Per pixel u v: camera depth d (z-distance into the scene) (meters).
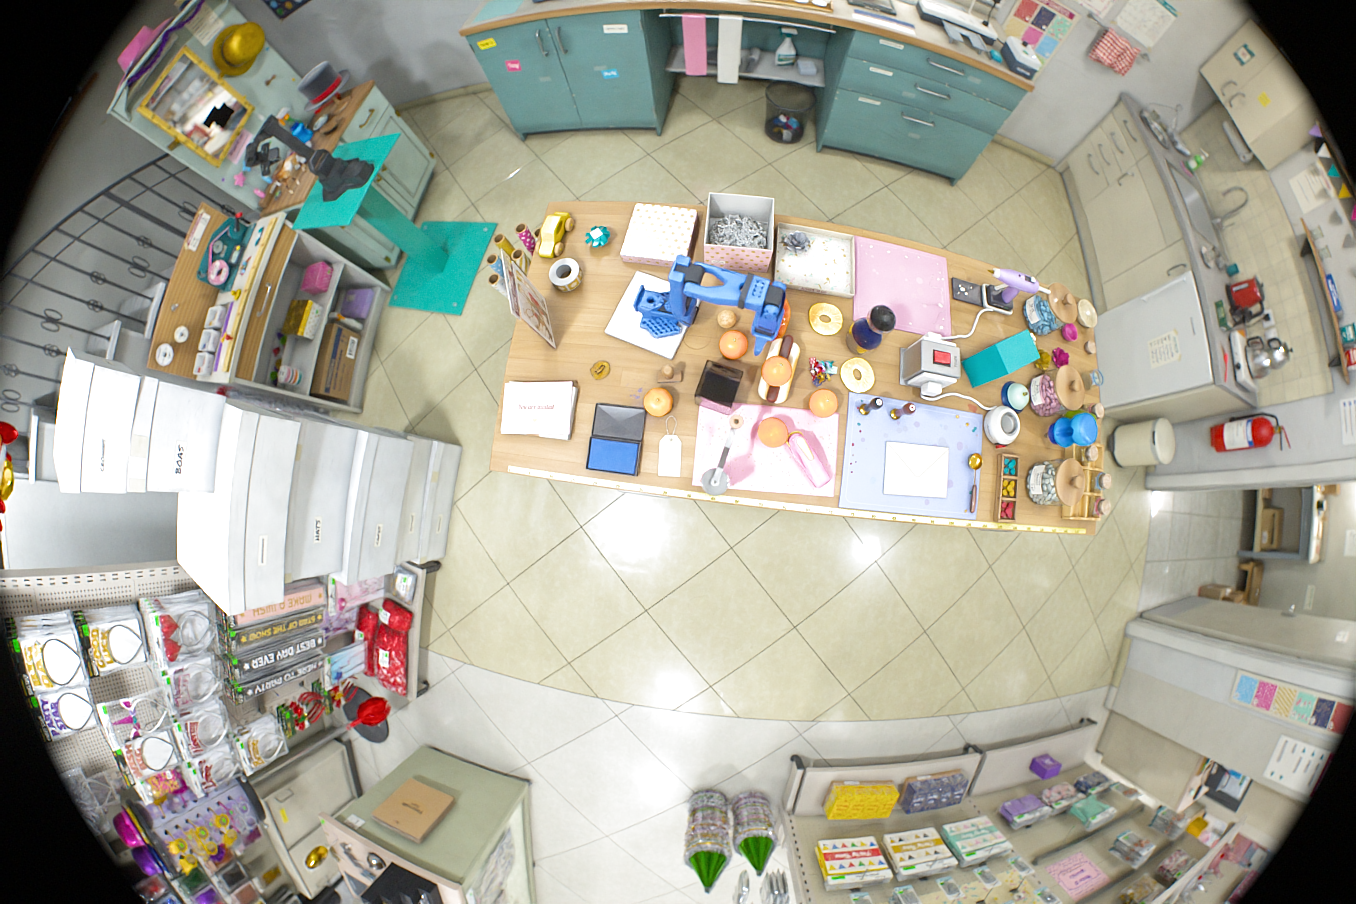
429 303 1.916
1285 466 0.622
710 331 0.930
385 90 1.864
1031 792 1.312
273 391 1.266
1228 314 0.809
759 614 1.741
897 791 1.383
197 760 0.448
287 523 0.884
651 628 1.752
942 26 1.027
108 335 0.531
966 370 0.892
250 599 0.704
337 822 0.858
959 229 1.863
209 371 0.992
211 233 0.903
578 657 1.750
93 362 0.252
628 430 0.914
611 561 1.783
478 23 1.104
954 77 1.154
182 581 0.651
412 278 1.937
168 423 0.488
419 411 1.878
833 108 1.563
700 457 0.907
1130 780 1.114
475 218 1.965
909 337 0.913
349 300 1.807
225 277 1.002
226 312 1.026
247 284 1.014
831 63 1.506
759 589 1.751
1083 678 1.607
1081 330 0.898
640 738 1.704
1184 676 1.029
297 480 0.919
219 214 0.909
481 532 1.814
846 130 1.691
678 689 1.722
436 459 1.646
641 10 1.139
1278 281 0.557
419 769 1.462
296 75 0.940
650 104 1.705
